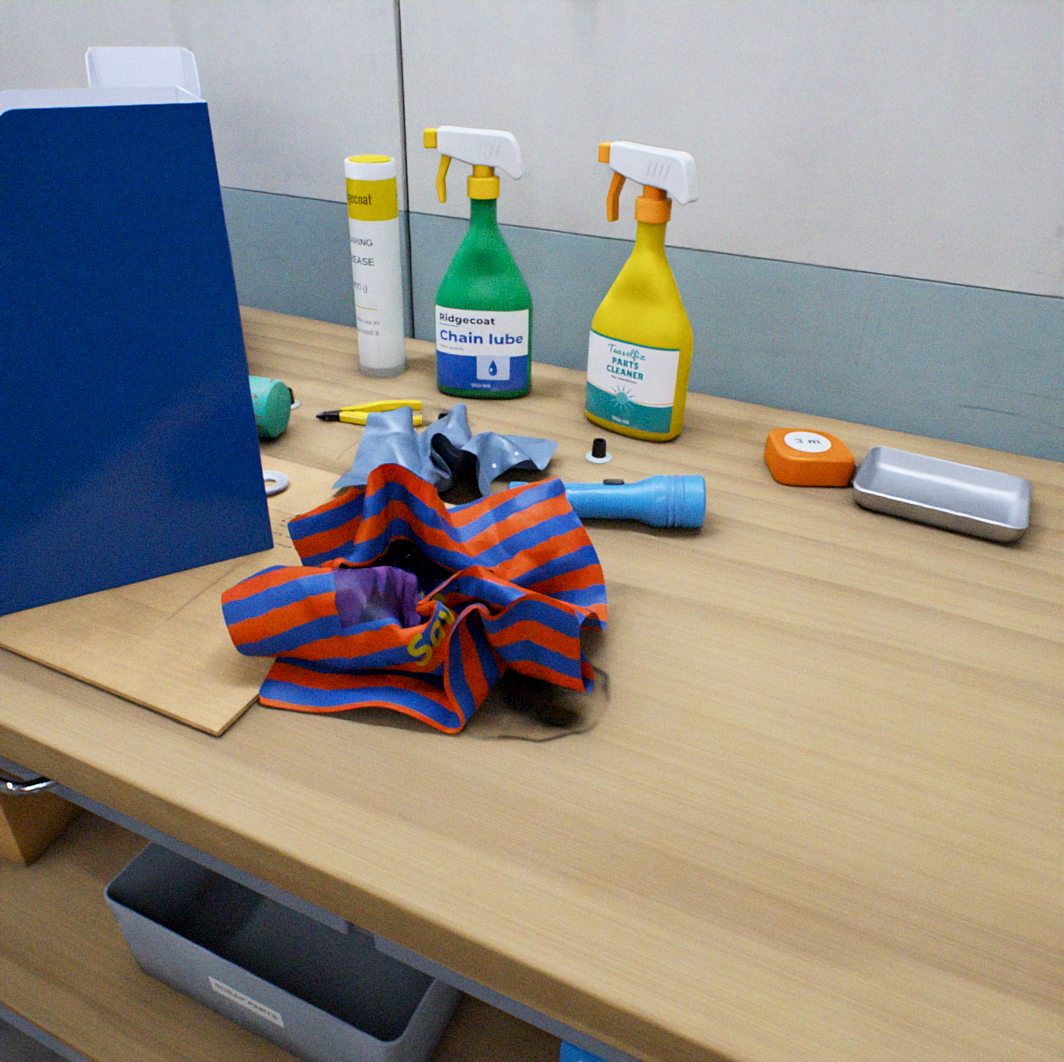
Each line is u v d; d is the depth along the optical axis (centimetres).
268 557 67.7
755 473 82.5
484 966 42.4
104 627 60.0
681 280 95.8
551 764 51.1
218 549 66.4
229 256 56.9
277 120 108.0
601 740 52.8
